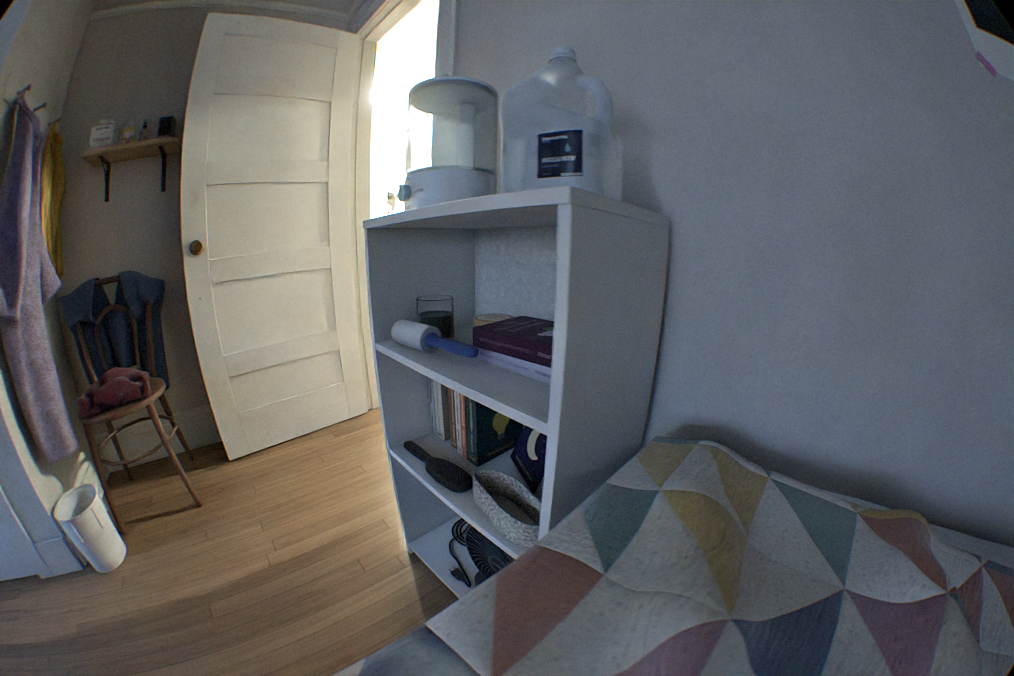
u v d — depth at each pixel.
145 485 0.914
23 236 0.270
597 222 0.344
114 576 0.471
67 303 0.625
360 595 0.736
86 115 0.505
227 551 0.766
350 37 1.144
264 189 1.135
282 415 1.394
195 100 0.772
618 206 0.369
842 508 0.253
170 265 1.061
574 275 0.333
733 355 0.487
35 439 0.364
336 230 1.428
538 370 0.513
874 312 0.307
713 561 0.201
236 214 1.075
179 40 0.693
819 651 0.122
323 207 1.360
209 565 0.690
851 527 0.224
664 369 0.584
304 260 1.347
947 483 0.206
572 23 0.518
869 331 0.317
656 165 0.507
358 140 1.401
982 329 0.160
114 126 0.604
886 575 0.146
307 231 1.333
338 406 1.620
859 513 0.236
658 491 0.331
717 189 0.446
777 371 0.436
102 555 0.465
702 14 0.346
